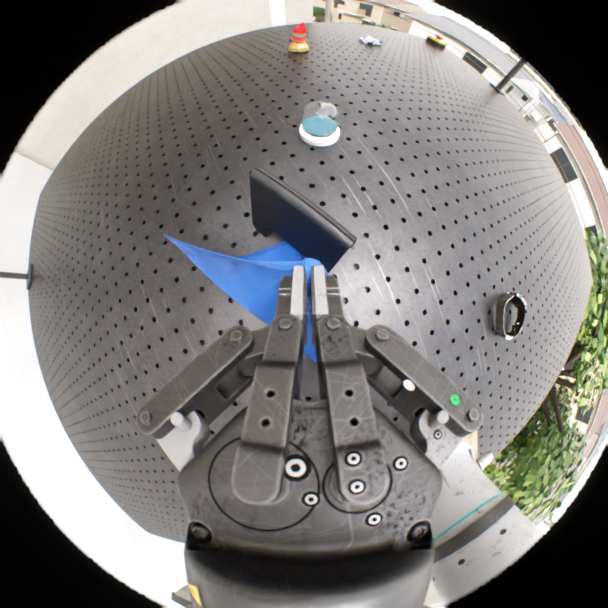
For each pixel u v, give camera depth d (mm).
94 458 222
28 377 166
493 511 66
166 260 215
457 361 217
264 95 211
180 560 227
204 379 68
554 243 213
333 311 96
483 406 218
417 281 216
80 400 219
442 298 216
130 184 213
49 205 212
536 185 211
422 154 213
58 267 215
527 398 219
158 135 212
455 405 57
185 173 214
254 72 209
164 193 214
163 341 217
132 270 215
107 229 214
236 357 75
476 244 215
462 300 216
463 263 215
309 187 214
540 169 210
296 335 81
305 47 193
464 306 216
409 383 67
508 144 210
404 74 208
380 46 205
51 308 217
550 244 214
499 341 217
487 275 215
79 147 209
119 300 217
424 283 216
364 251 215
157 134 212
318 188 214
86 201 213
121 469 221
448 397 59
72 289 216
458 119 210
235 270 164
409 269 216
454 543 62
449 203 214
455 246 215
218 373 70
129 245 215
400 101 211
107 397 219
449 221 214
